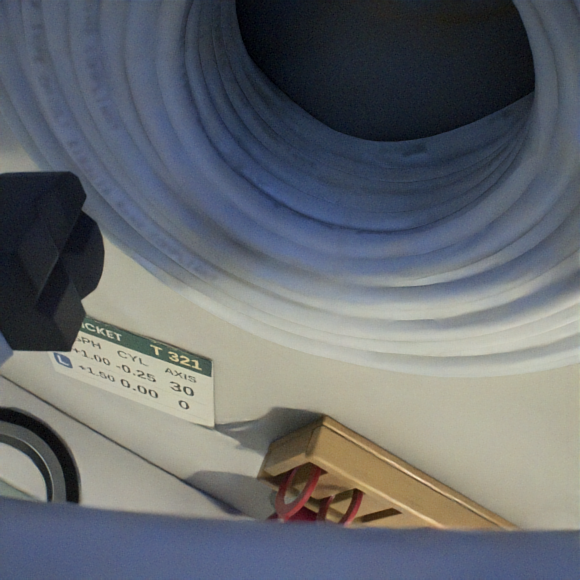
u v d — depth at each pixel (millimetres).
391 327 144
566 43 87
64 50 114
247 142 139
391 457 305
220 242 142
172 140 127
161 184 136
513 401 245
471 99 156
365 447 301
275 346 269
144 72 116
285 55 164
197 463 402
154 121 123
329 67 163
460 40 146
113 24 108
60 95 123
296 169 146
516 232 113
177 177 131
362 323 146
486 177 121
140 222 144
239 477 396
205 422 346
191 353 295
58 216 73
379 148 157
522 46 141
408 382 258
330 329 150
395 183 144
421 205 134
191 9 113
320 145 158
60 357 347
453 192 130
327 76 165
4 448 382
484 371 146
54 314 72
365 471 293
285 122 155
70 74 118
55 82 121
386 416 283
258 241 136
